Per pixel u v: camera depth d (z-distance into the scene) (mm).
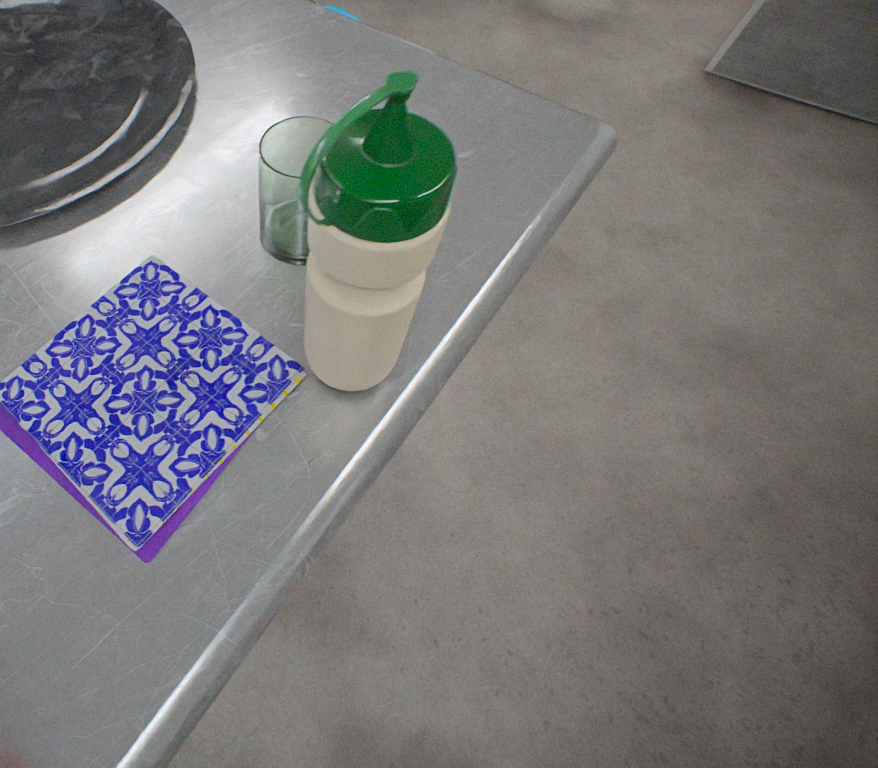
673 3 2107
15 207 479
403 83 199
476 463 1239
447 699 1016
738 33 1763
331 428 367
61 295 432
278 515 340
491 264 431
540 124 510
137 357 397
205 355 396
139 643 307
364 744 987
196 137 520
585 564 1124
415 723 1000
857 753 967
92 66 579
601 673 1029
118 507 343
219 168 497
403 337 327
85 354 400
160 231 461
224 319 411
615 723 991
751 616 1069
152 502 344
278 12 622
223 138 517
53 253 454
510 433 1271
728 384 1312
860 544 1129
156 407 376
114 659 303
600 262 1508
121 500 345
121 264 445
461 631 1071
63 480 355
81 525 341
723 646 1046
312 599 1111
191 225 463
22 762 282
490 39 2047
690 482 1199
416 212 221
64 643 308
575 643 1054
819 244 1508
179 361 394
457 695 1019
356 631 1078
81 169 499
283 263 439
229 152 507
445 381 399
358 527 1179
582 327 1406
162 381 386
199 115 536
